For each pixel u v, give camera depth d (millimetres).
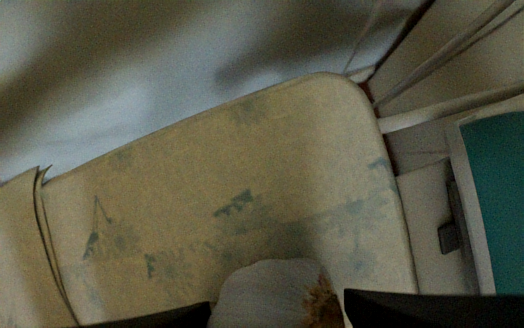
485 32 278
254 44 446
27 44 214
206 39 378
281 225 107
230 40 406
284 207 107
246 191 110
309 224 105
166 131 120
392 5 405
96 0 211
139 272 120
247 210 110
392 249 97
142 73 409
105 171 125
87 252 127
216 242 112
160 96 539
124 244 121
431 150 591
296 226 106
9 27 177
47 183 141
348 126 103
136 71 395
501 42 254
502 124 64
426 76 506
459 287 107
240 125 111
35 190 140
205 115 117
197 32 350
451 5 328
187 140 116
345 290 77
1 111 302
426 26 429
